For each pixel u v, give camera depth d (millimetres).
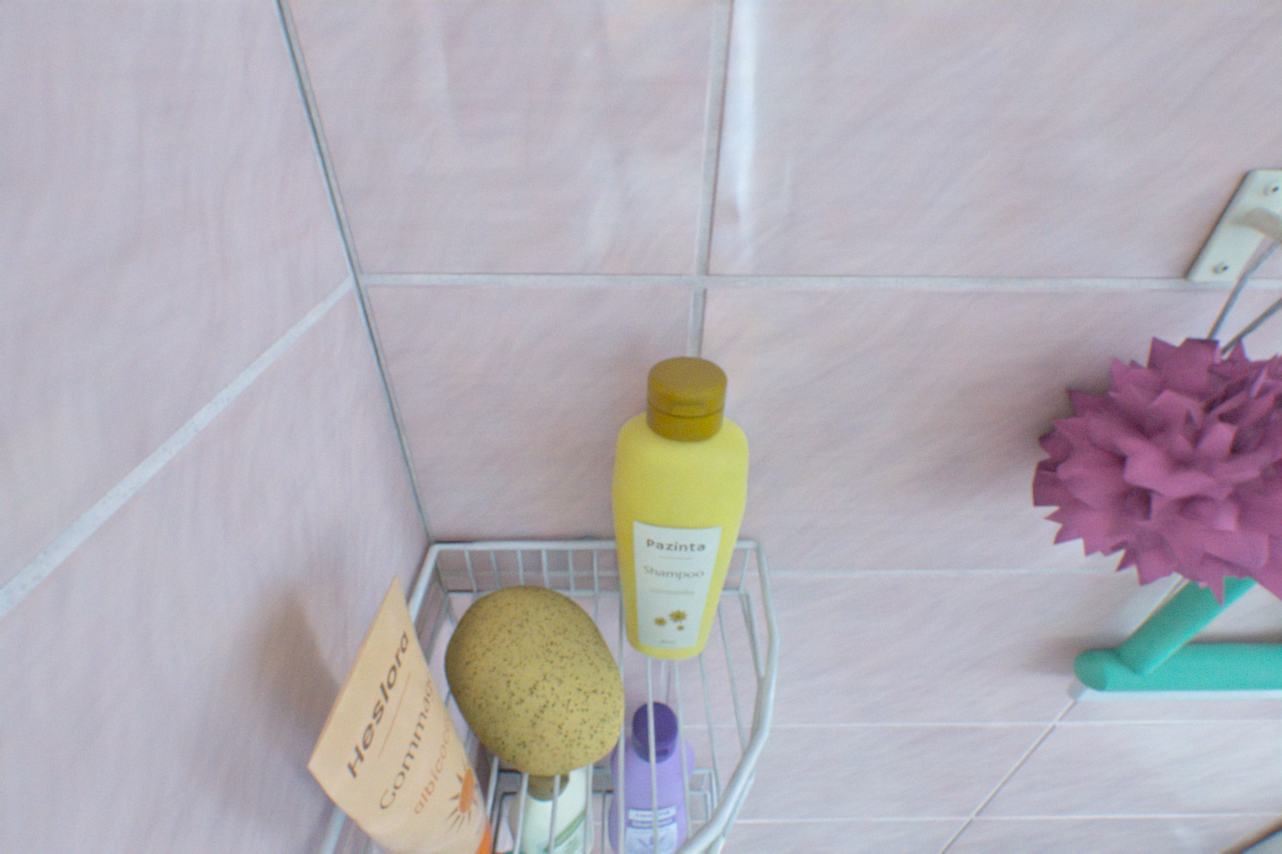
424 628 343
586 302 261
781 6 198
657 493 249
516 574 372
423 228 241
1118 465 248
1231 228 242
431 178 229
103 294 130
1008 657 435
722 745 509
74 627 123
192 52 157
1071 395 289
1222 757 538
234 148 174
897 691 461
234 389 176
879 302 263
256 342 184
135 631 138
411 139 221
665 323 268
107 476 131
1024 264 254
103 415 130
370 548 269
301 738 210
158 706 145
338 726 154
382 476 282
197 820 159
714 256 250
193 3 157
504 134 221
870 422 303
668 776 416
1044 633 417
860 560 367
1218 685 396
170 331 149
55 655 119
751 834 629
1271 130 224
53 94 118
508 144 223
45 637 117
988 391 293
